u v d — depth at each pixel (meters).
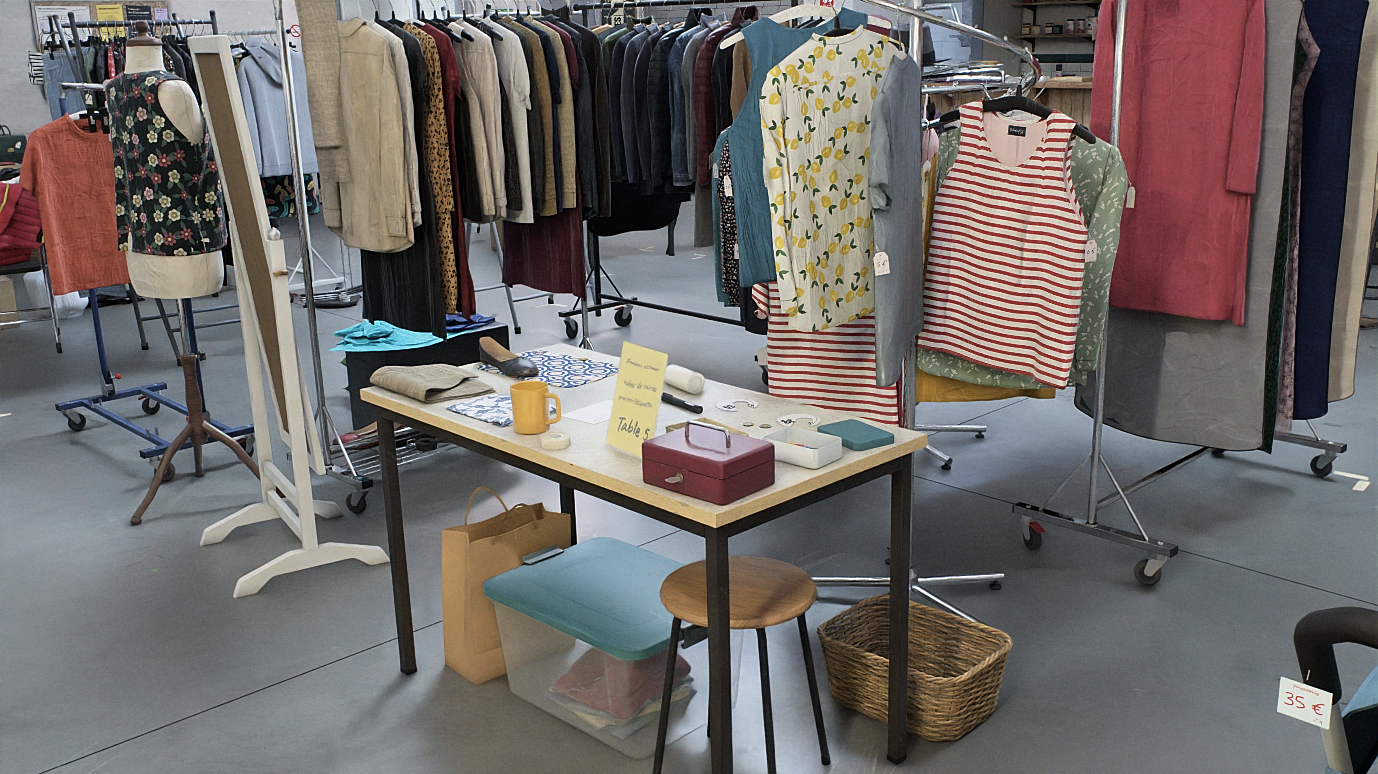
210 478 4.695
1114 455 4.671
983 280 3.141
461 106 4.315
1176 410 3.861
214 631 3.475
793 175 2.916
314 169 7.884
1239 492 4.276
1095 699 3.003
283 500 4.175
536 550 3.207
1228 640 3.268
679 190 5.873
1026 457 4.676
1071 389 5.517
